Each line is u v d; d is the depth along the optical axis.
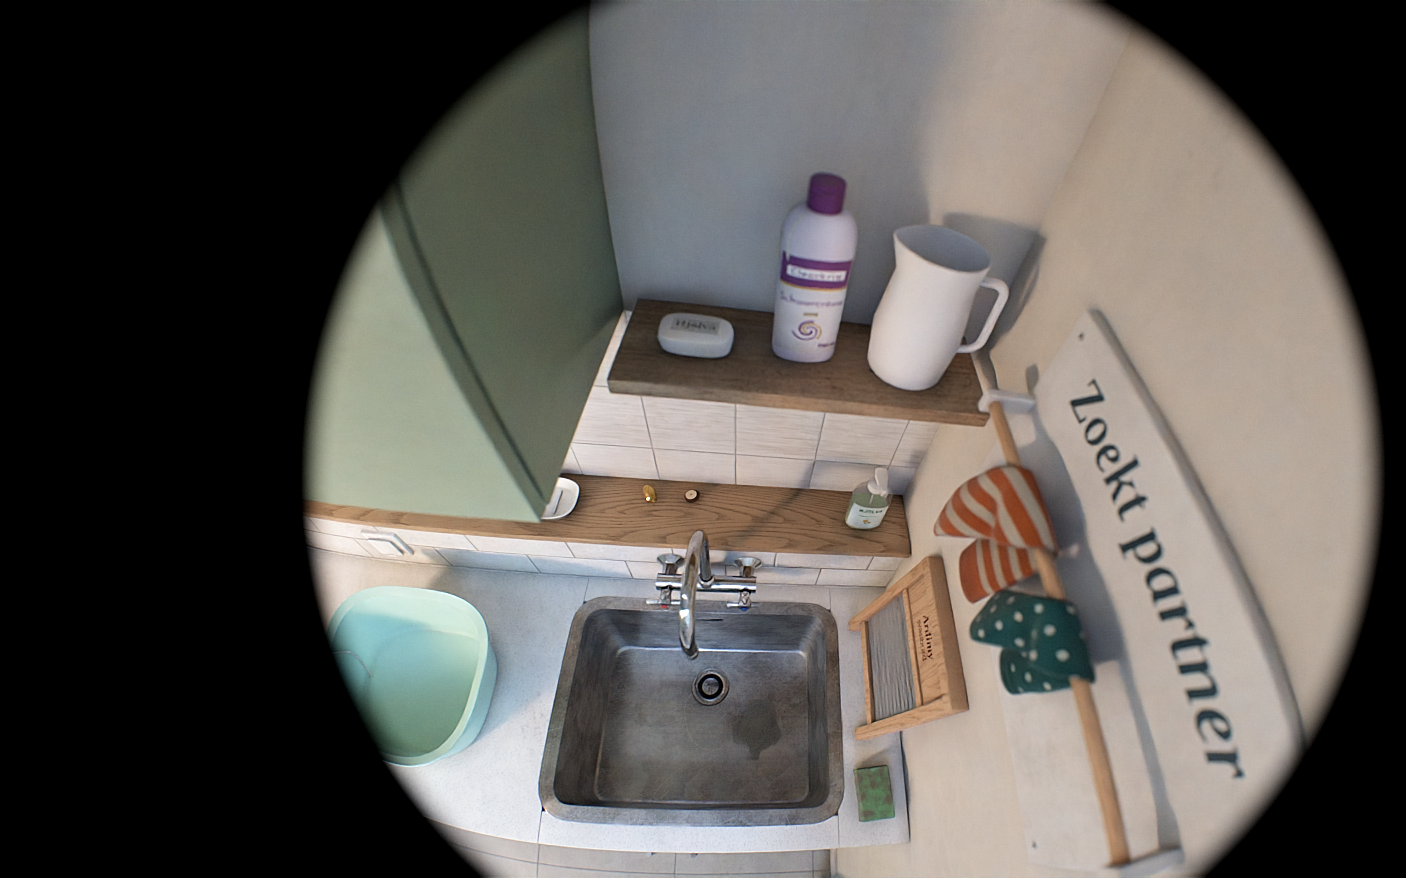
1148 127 0.366
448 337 0.261
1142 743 0.326
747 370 0.557
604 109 0.420
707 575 0.861
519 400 0.358
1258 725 0.237
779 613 1.016
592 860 1.311
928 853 0.725
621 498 0.889
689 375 0.535
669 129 0.443
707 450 0.863
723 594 1.019
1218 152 0.295
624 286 0.588
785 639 1.153
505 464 0.346
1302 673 0.228
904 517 0.984
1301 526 0.243
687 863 1.367
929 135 0.463
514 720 0.794
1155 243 0.367
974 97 0.432
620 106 0.420
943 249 0.531
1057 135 0.461
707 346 0.539
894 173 0.494
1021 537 0.411
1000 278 0.607
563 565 0.937
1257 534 0.272
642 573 0.979
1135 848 0.310
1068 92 0.425
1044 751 0.443
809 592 1.058
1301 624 0.235
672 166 0.474
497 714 0.793
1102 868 0.271
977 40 0.389
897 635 0.836
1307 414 0.242
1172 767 0.295
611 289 0.553
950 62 0.406
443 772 0.709
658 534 0.860
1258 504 0.273
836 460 0.906
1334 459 0.224
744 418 0.797
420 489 0.365
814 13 0.368
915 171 0.493
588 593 0.963
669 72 0.400
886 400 0.570
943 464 0.810
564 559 0.915
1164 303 0.359
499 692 0.815
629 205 0.504
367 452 0.321
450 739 0.650
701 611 0.987
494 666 0.815
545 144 0.337
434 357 0.257
